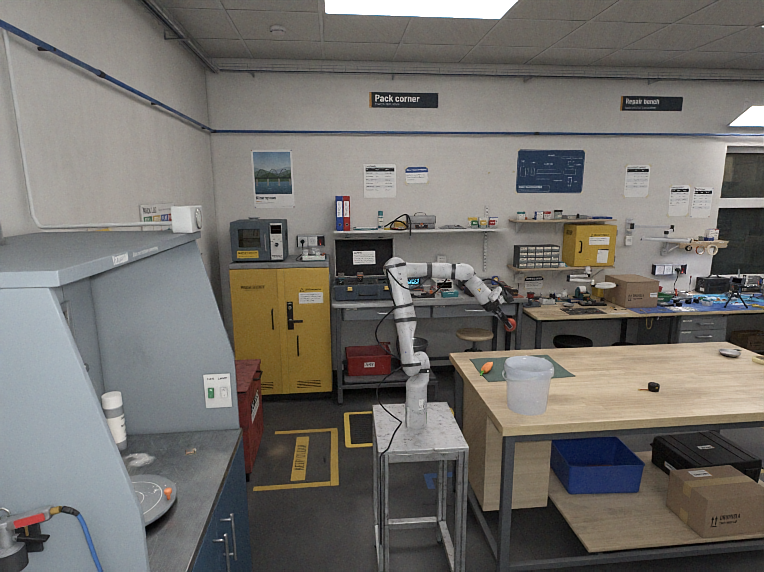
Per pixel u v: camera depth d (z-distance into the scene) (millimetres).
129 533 961
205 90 4025
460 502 1970
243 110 4117
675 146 4582
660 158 4590
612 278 4386
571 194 4568
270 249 3896
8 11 1573
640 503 2456
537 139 4431
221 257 4342
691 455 2594
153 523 1373
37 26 1727
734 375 2415
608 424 1948
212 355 1847
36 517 878
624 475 2510
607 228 4407
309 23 3223
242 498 1899
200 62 3694
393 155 4323
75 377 888
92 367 1740
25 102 1648
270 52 3884
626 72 4394
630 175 4591
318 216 4361
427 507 2742
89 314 1729
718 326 4154
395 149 4314
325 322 3994
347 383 4058
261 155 4204
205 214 3921
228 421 1906
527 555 2377
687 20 3206
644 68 4404
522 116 4375
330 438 3516
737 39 3618
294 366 4042
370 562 2338
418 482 2978
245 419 2890
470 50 3909
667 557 2155
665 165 4609
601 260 4463
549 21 3211
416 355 2029
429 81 4229
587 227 4385
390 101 4225
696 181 4674
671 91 4473
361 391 4340
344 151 4271
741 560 2337
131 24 2550
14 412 889
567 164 4506
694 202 4714
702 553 2171
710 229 4570
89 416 906
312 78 4124
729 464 2520
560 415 1997
